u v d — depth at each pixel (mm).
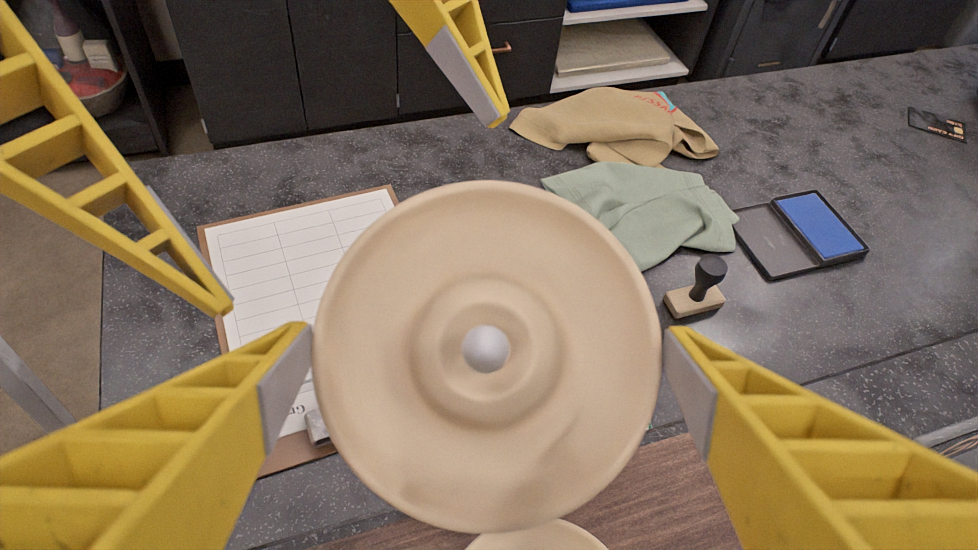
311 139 840
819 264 763
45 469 88
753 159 890
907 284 766
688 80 2600
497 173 828
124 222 725
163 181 770
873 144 936
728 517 392
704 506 395
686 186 831
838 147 924
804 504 79
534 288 144
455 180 813
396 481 138
